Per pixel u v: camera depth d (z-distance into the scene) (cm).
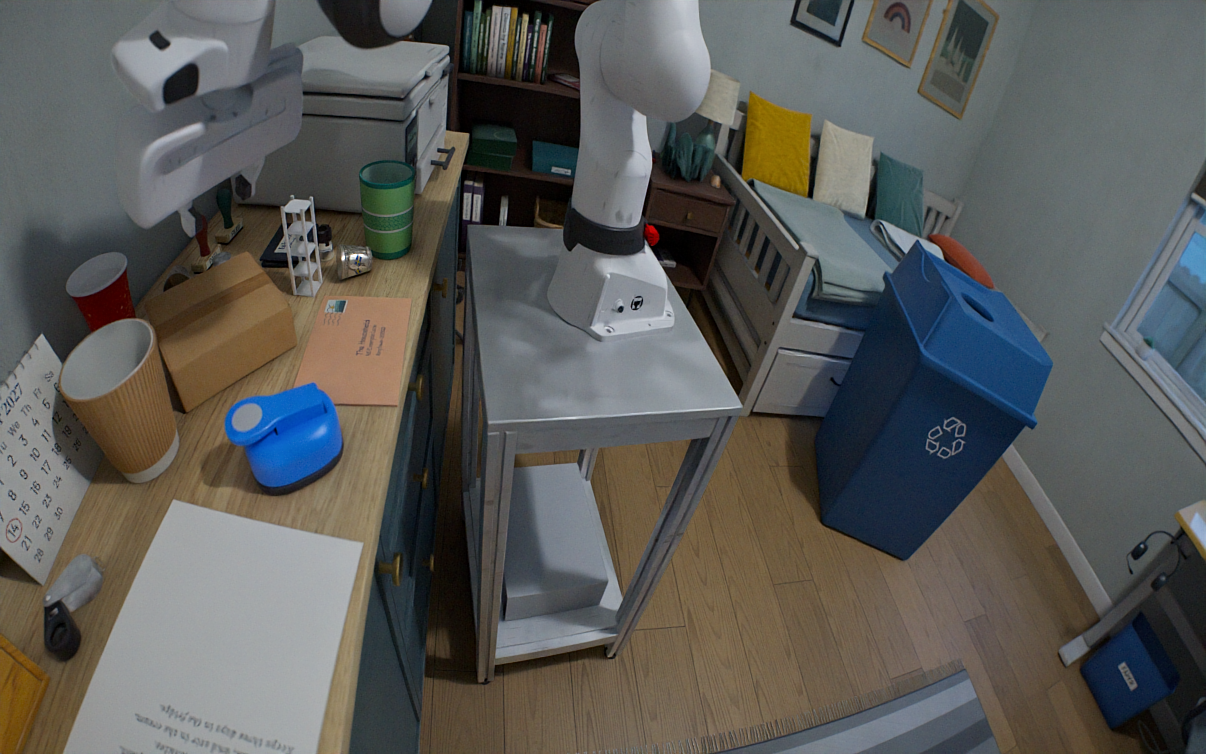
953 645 131.8
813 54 204.3
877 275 171.5
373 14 27.6
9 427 24.4
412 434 71.5
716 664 119.0
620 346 70.5
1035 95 192.3
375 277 65.7
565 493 117.2
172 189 29.7
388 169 68.6
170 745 23.2
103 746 21.0
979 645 132.6
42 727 19.5
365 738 42.5
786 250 164.0
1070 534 172.1
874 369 147.7
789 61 206.3
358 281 64.3
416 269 69.1
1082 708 115.0
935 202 250.8
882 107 221.1
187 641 28.4
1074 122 169.5
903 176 228.9
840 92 216.0
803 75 210.5
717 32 197.2
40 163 31.5
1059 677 124.5
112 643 25.6
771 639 126.5
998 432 115.3
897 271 144.4
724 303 223.0
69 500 30.2
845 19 192.8
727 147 230.9
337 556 37.3
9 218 28.4
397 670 63.2
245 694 27.6
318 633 32.5
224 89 28.9
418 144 79.7
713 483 164.4
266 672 29.2
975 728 110.0
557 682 108.7
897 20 192.6
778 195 208.0
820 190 222.5
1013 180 214.1
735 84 185.5
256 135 36.5
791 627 130.1
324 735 27.9
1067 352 182.0
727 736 105.7
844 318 174.6
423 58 84.0
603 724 103.7
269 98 35.5
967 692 118.8
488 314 69.0
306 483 40.7
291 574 34.9
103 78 38.7
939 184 250.3
